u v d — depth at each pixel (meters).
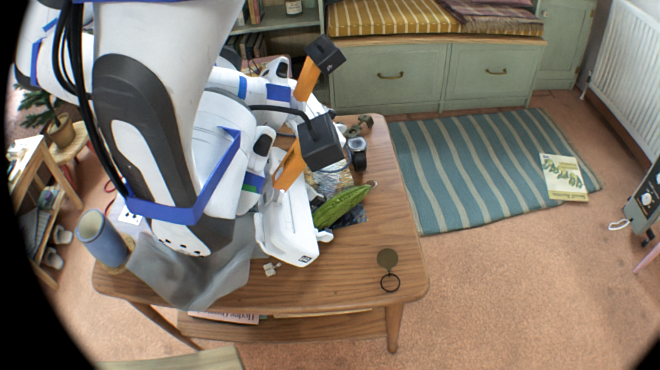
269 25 1.407
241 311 0.420
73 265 0.860
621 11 1.236
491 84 1.559
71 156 1.079
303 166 0.434
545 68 1.716
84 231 0.401
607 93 1.482
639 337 0.633
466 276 0.975
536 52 1.464
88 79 0.327
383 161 0.664
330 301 0.439
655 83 1.083
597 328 0.729
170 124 0.156
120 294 0.396
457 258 1.031
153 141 0.155
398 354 0.781
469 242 1.077
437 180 1.297
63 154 1.070
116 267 0.432
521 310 0.851
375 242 0.521
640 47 1.156
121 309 0.782
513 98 1.637
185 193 0.199
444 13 1.421
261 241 0.391
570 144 1.450
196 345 0.698
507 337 0.785
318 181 0.624
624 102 1.347
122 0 0.110
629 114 1.314
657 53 1.035
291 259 0.416
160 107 0.144
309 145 0.409
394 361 0.763
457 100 1.604
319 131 0.422
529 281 0.930
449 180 1.294
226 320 0.680
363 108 1.570
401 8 1.458
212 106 0.307
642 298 0.755
